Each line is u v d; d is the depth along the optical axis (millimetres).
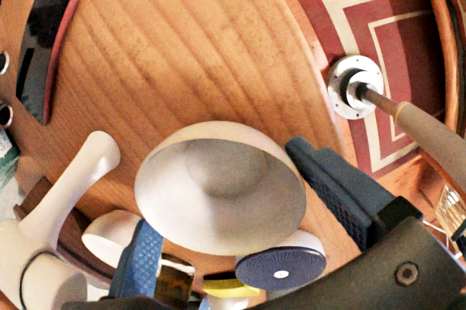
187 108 113
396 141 1120
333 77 842
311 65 99
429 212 1813
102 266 173
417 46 702
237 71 101
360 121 1036
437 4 313
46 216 57
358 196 50
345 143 1136
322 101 112
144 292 69
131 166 139
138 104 109
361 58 771
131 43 85
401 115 515
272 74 103
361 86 772
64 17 53
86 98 101
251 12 81
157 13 76
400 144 1135
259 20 84
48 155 128
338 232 204
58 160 133
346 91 828
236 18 83
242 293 264
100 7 65
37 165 136
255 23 85
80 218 179
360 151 1168
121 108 110
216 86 106
